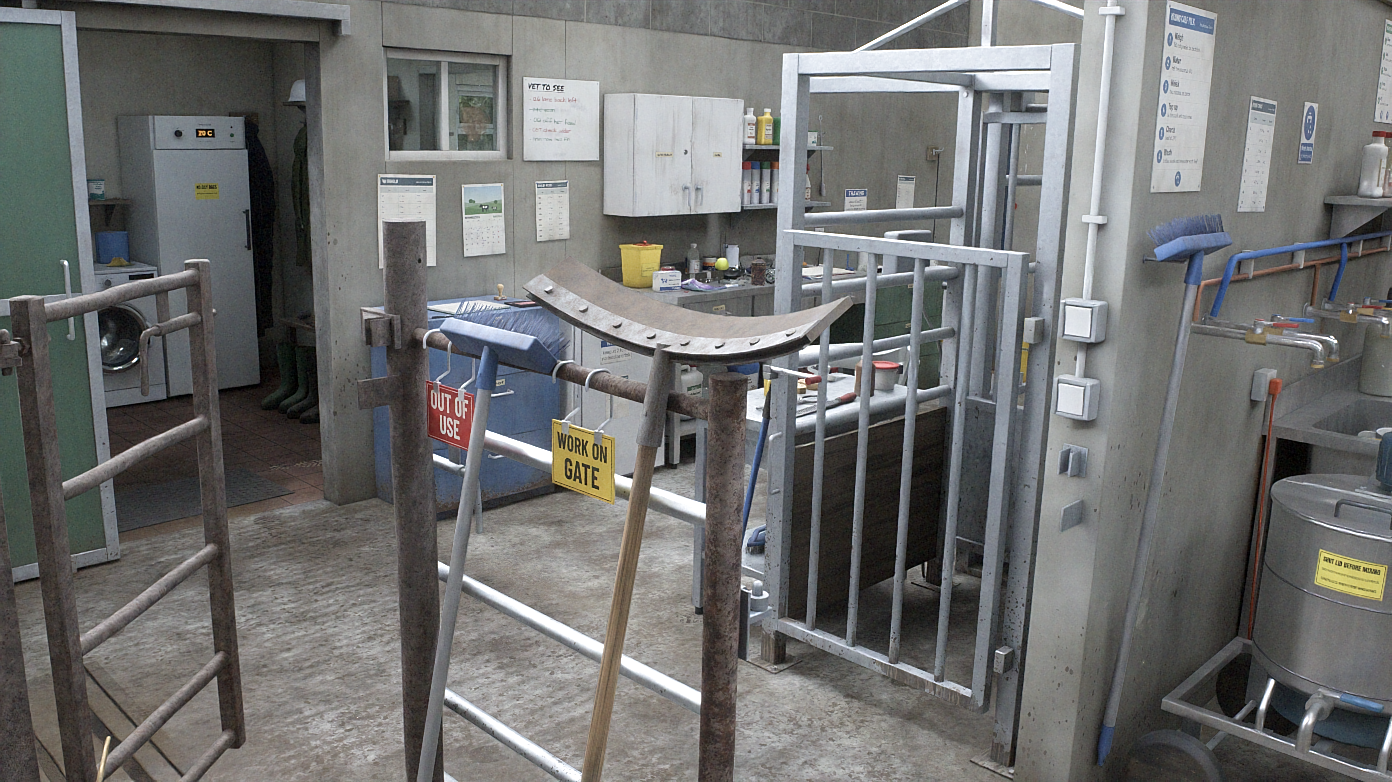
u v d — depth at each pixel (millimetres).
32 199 3948
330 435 5076
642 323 1854
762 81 6636
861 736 3237
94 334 4172
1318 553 2550
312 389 6680
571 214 5789
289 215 7797
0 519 1754
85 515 4262
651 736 3215
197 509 4998
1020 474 2922
